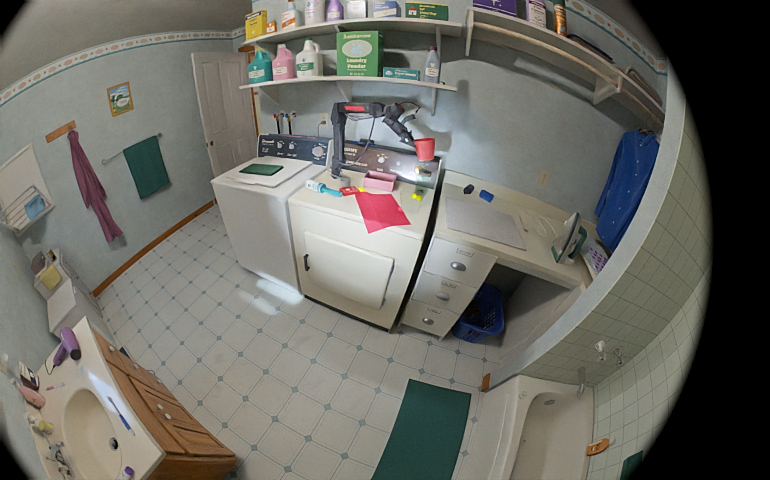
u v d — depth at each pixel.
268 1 1.056
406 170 1.269
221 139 2.392
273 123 1.757
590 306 0.442
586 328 0.462
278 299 1.743
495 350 1.261
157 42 1.332
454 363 1.248
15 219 0.605
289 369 1.293
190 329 1.476
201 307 1.649
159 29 1.198
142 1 0.585
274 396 1.144
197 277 1.911
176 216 2.471
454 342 1.373
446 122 1.151
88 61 0.797
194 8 1.059
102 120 1.244
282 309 1.668
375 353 1.372
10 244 0.512
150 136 1.814
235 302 1.708
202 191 2.737
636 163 0.354
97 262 1.586
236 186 1.316
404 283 1.104
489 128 1.028
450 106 1.080
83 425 0.304
